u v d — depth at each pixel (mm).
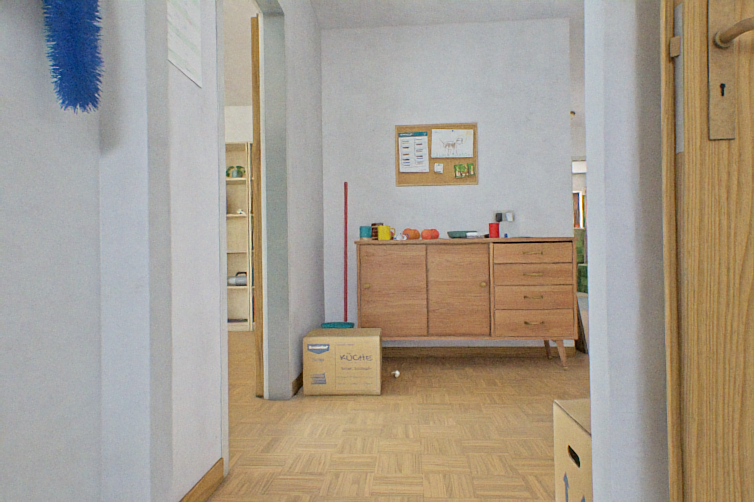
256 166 2576
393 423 2124
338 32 3615
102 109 997
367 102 3598
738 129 775
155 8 1035
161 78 1053
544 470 1641
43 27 853
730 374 773
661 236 926
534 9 3390
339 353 2576
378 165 3589
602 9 937
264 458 1771
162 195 1048
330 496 1479
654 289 926
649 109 929
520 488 1515
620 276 930
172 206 1299
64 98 823
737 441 772
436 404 2391
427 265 3131
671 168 806
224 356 1631
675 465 802
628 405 928
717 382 773
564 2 3307
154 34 1028
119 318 992
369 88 3598
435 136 3552
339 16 3440
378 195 3588
